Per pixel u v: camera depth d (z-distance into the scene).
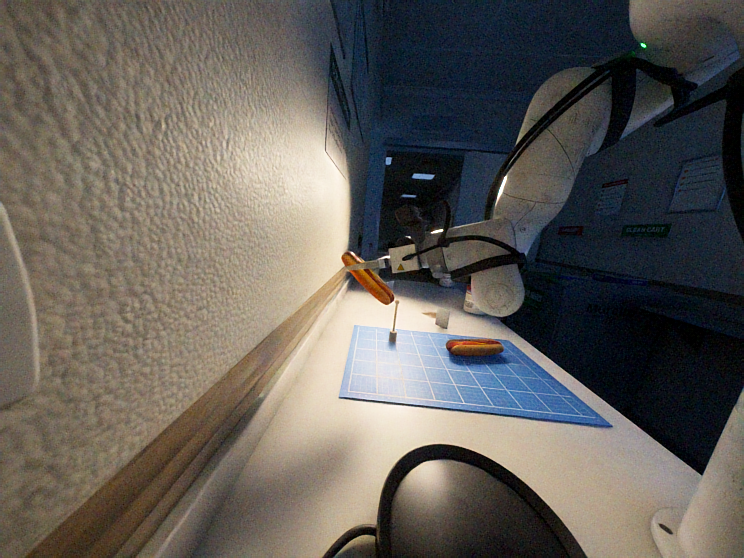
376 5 1.185
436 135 2.608
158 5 0.139
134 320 0.144
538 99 0.298
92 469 0.129
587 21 1.633
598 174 2.055
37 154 0.097
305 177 0.416
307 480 0.259
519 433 0.349
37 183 0.098
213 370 0.222
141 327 0.149
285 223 0.351
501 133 2.556
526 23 1.688
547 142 0.292
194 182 0.178
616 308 1.451
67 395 0.115
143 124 0.138
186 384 0.190
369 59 1.126
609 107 0.281
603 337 1.491
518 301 0.341
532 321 1.732
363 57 0.914
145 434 0.159
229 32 0.199
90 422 0.126
